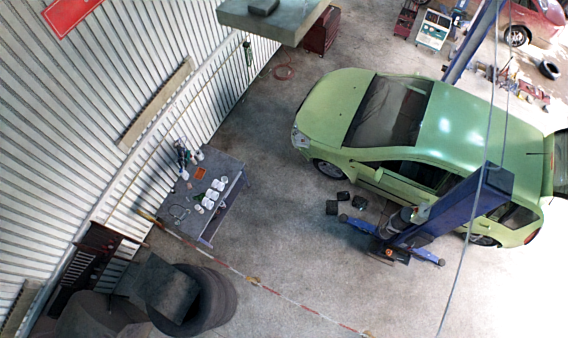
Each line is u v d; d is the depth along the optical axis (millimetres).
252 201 4451
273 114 5116
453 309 3734
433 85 3694
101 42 2201
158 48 2900
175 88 3376
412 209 2739
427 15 5371
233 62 4503
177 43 3148
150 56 2852
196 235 3406
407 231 2898
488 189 1626
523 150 3165
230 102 5021
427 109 3486
